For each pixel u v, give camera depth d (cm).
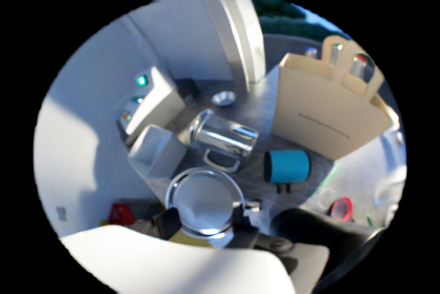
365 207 8.5
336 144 13.7
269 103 29.9
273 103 29.5
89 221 41.1
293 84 10.2
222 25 10.6
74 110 20.4
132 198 92.2
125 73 36.3
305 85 9.1
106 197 62.3
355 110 6.0
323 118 11.7
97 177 51.6
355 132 8.3
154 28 14.0
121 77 36.2
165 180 29.0
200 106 37.7
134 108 28.9
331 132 12.7
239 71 27.0
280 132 22.8
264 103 30.4
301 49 52.8
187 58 35.9
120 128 35.4
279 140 24.5
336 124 10.6
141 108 27.1
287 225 10.9
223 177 12.7
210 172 13.8
